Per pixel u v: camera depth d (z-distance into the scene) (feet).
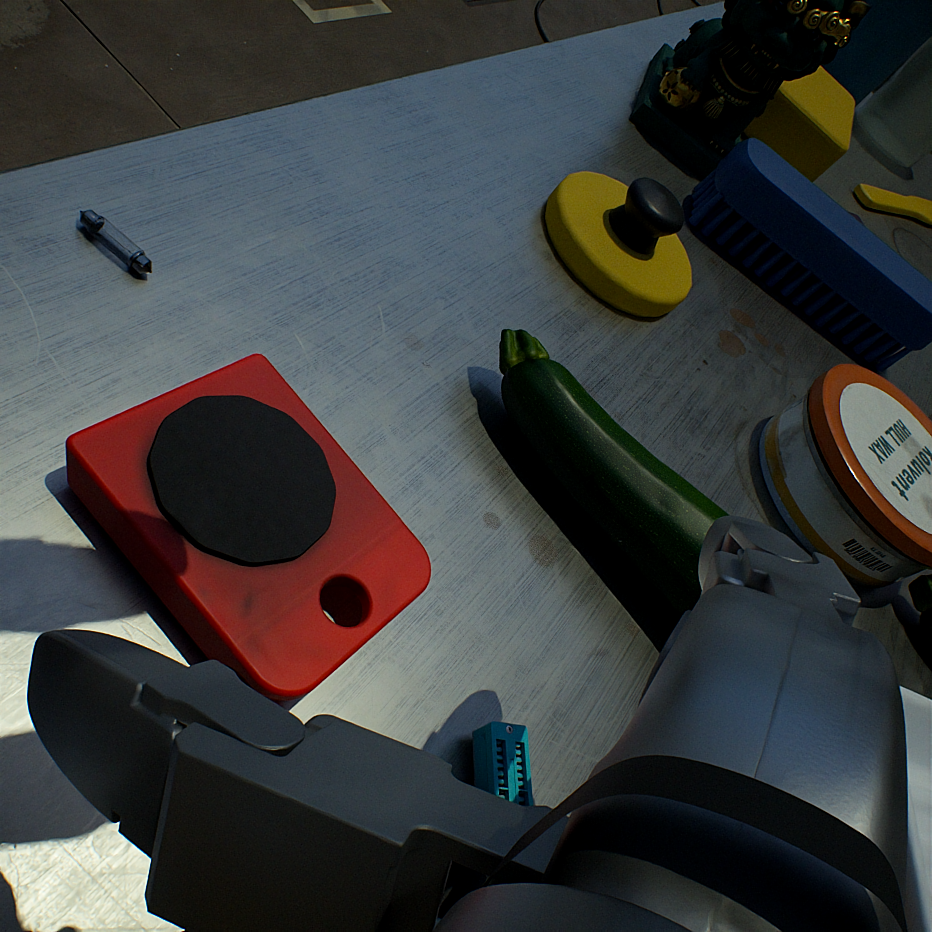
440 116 1.622
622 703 1.108
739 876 0.296
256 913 0.370
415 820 0.364
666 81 2.036
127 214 1.089
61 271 0.992
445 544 1.087
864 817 0.319
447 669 0.992
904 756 0.379
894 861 0.320
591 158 1.869
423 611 1.016
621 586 1.220
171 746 0.405
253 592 0.835
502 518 1.164
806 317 2.042
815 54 1.940
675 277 1.662
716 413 1.600
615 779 0.311
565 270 1.576
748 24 1.912
